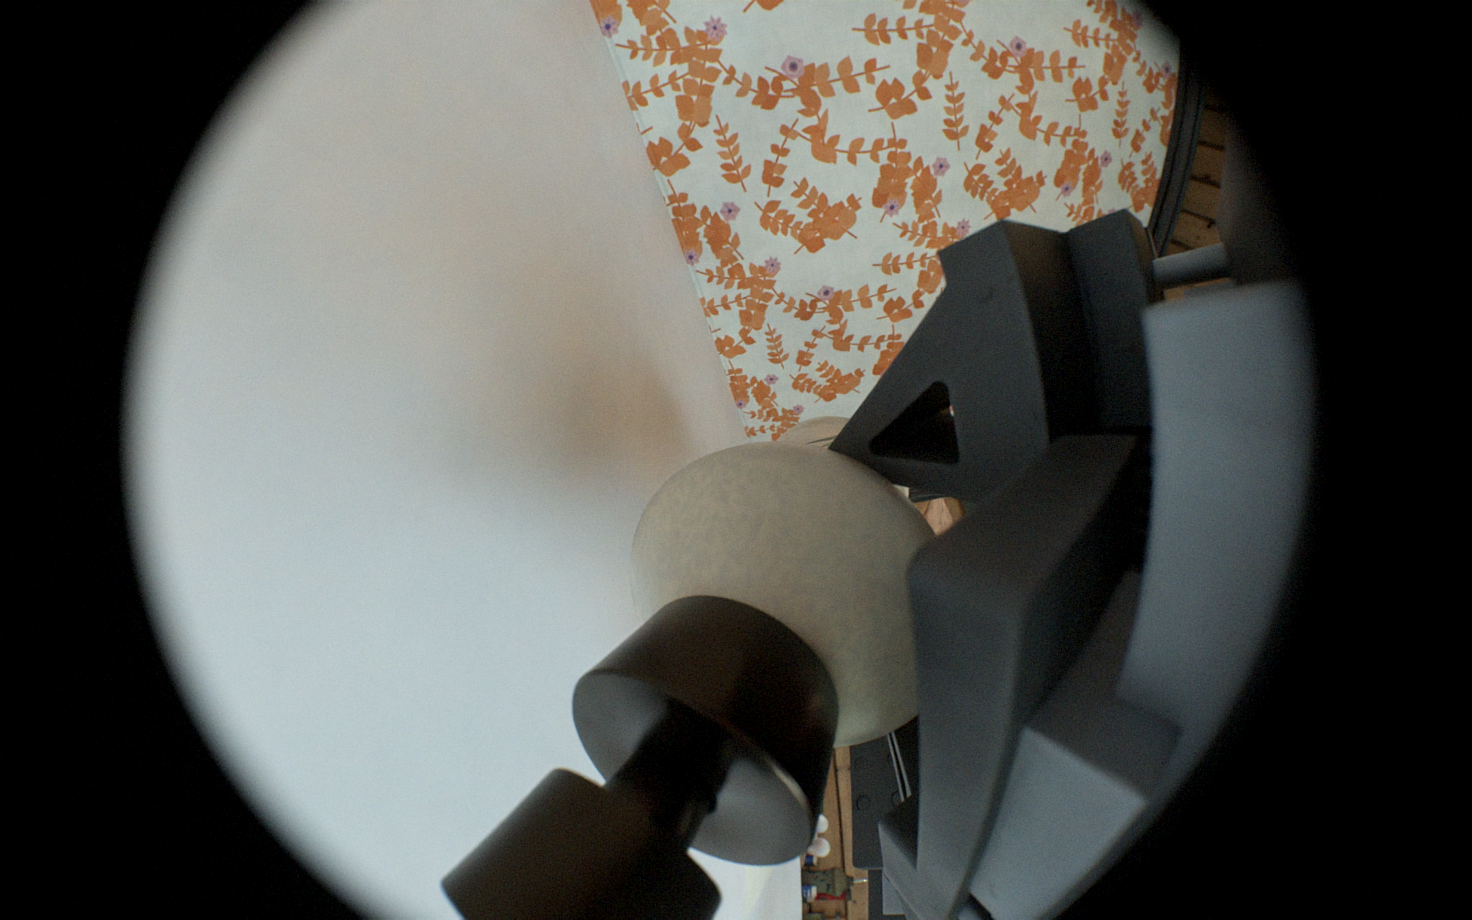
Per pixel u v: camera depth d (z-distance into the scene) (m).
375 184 0.066
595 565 0.154
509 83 0.124
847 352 0.624
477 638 0.084
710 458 0.057
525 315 0.136
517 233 0.134
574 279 0.180
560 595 0.126
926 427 0.059
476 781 0.064
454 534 0.087
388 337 0.074
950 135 0.341
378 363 0.071
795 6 0.247
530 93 0.143
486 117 0.111
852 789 0.096
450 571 0.083
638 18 0.257
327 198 0.053
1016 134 0.320
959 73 0.279
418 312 0.084
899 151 0.367
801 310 0.562
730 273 0.515
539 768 0.086
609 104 0.269
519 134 0.135
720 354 0.634
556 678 0.110
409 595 0.068
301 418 0.050
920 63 0.280
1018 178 0.364
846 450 0.061
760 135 0.367
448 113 0.090
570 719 0.109
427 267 0.088
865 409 0.052
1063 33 0.198
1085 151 0.307
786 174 0.403
